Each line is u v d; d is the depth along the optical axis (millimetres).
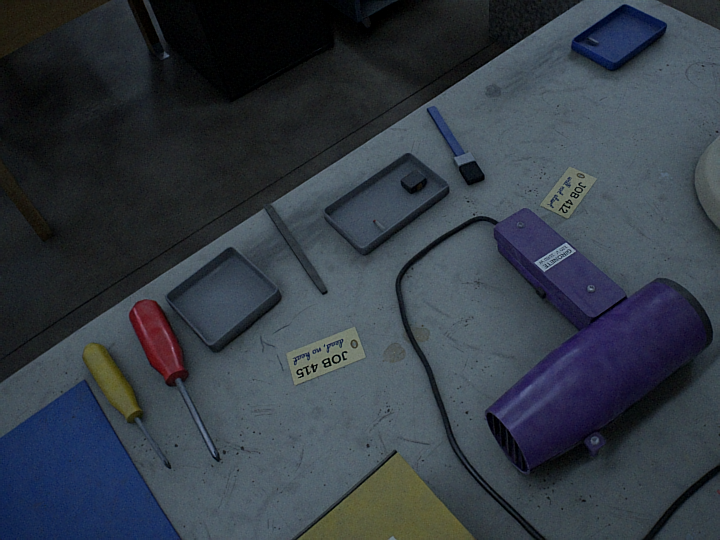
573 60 894
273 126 2174
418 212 724
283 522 528
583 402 511
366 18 2429
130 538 518
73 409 600
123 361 636
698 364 594
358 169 786
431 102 858
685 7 2459
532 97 850
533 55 908
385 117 2168
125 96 2331
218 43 2109
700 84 845
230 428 585
